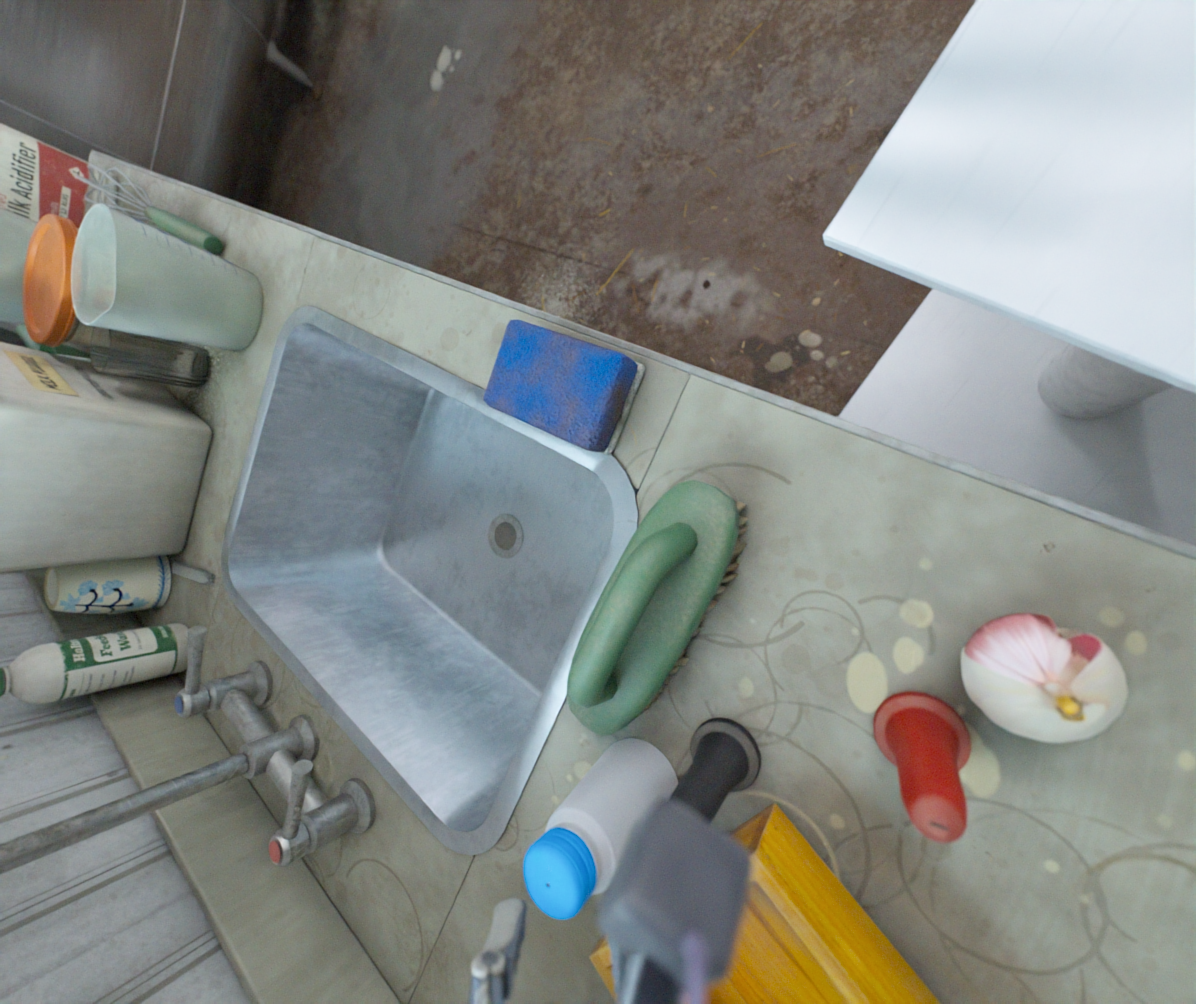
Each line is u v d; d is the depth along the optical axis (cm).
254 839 53.6
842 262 110.9
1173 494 84.3
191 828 52.2
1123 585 22.9
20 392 51.0
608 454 35.5
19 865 35.4
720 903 9.6
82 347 89.0
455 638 68.4
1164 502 84.8
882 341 106.8
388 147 187.3
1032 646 20.6
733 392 31.8
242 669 60.6
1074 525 23.8
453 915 43.0
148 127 162.1
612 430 34.4
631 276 136.5
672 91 131.4
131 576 66.5
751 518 31.2
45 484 53.6
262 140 231.4
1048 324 26.3
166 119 164.5
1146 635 22.5
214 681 54.1
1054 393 86.6
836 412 111.0
